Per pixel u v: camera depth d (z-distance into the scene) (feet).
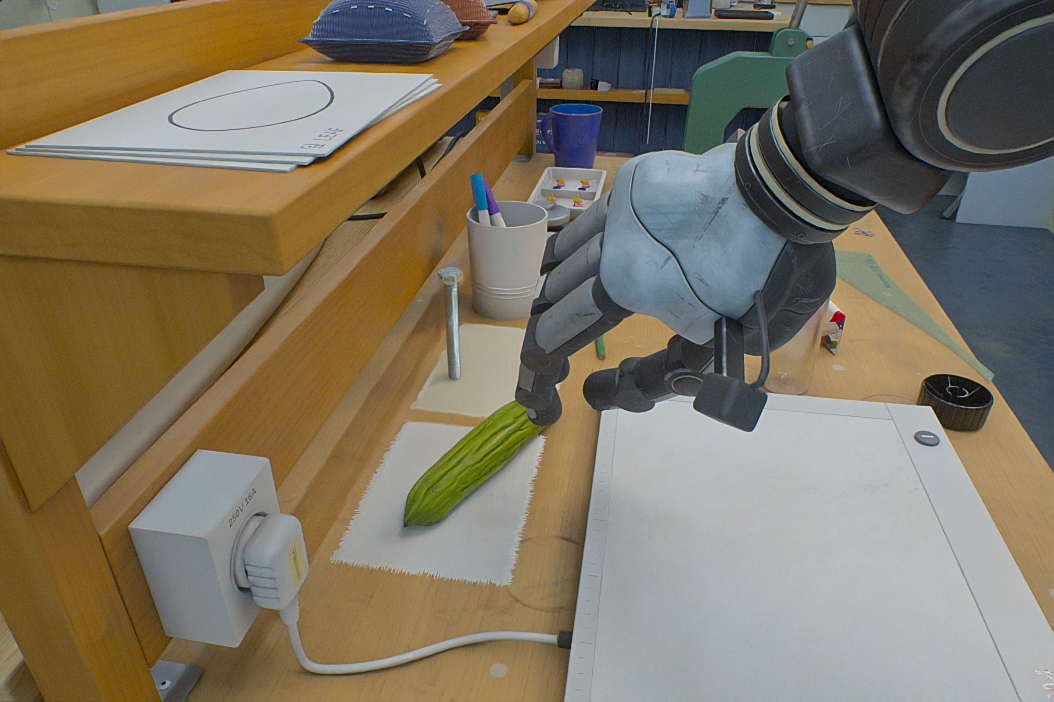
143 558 1.151
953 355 2.433
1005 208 11.074
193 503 1.168
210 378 1.829
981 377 2.314
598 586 1.469
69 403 0.828
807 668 1.308
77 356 0.792
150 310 0.746
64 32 0.917
